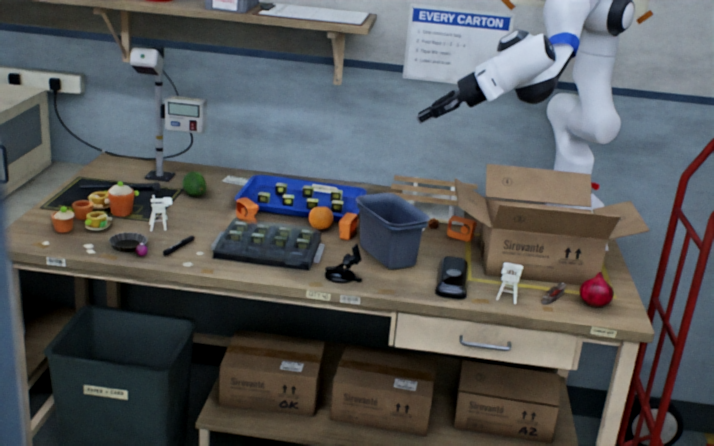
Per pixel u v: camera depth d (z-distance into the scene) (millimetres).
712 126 2644
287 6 2599
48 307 3107
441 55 2655
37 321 3011
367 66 2705
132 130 2885
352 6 2640
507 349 2083
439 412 2697
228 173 2814
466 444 2557
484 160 2774
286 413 2628
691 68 2586
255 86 2774
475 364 2630
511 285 2209
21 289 2867
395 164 2816
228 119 2828
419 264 2283
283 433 2536
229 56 2747
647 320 2090
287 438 2527
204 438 2576
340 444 2512
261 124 2821
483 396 2567
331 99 2760
